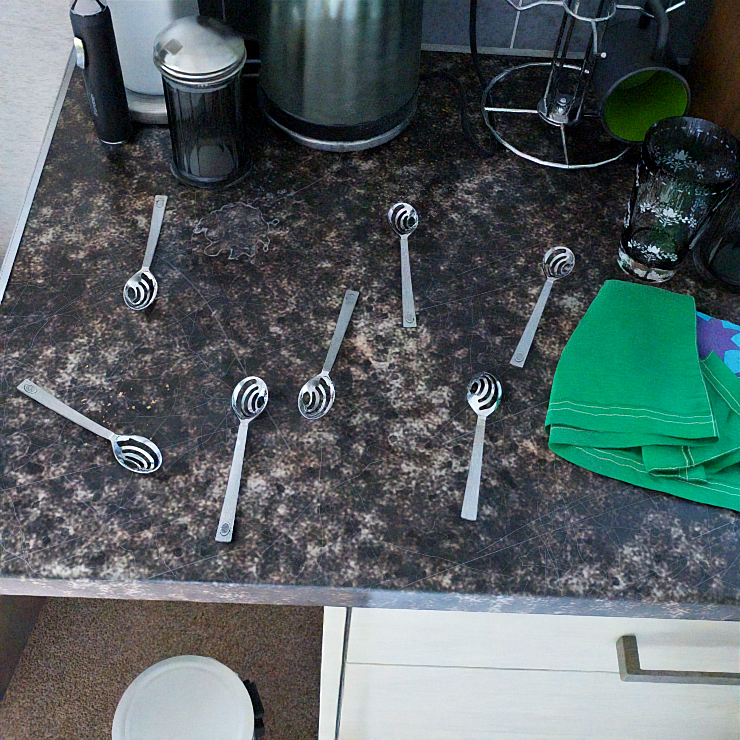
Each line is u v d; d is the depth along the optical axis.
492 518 0.700
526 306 0.819
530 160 0.912
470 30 0.984
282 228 0.857
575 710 0.959
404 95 0.897
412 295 0.816
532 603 0.680
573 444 0.734
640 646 0.805
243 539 0.680
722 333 0.797
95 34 0.802
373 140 0.909
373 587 0.666
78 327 0.781
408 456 0.726
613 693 0.912
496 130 0.949
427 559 0.678
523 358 0.785
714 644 0.798
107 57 0.825
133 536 0.676
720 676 0.768
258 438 0.729
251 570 0.666
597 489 0.719
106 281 0.810
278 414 0.742
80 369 0.757
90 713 1.480
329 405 0.741
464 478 0.718
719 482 0.725
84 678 1.510
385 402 0.754
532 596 0.670
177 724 1.220
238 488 0.700
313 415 0.738
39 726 1.465
